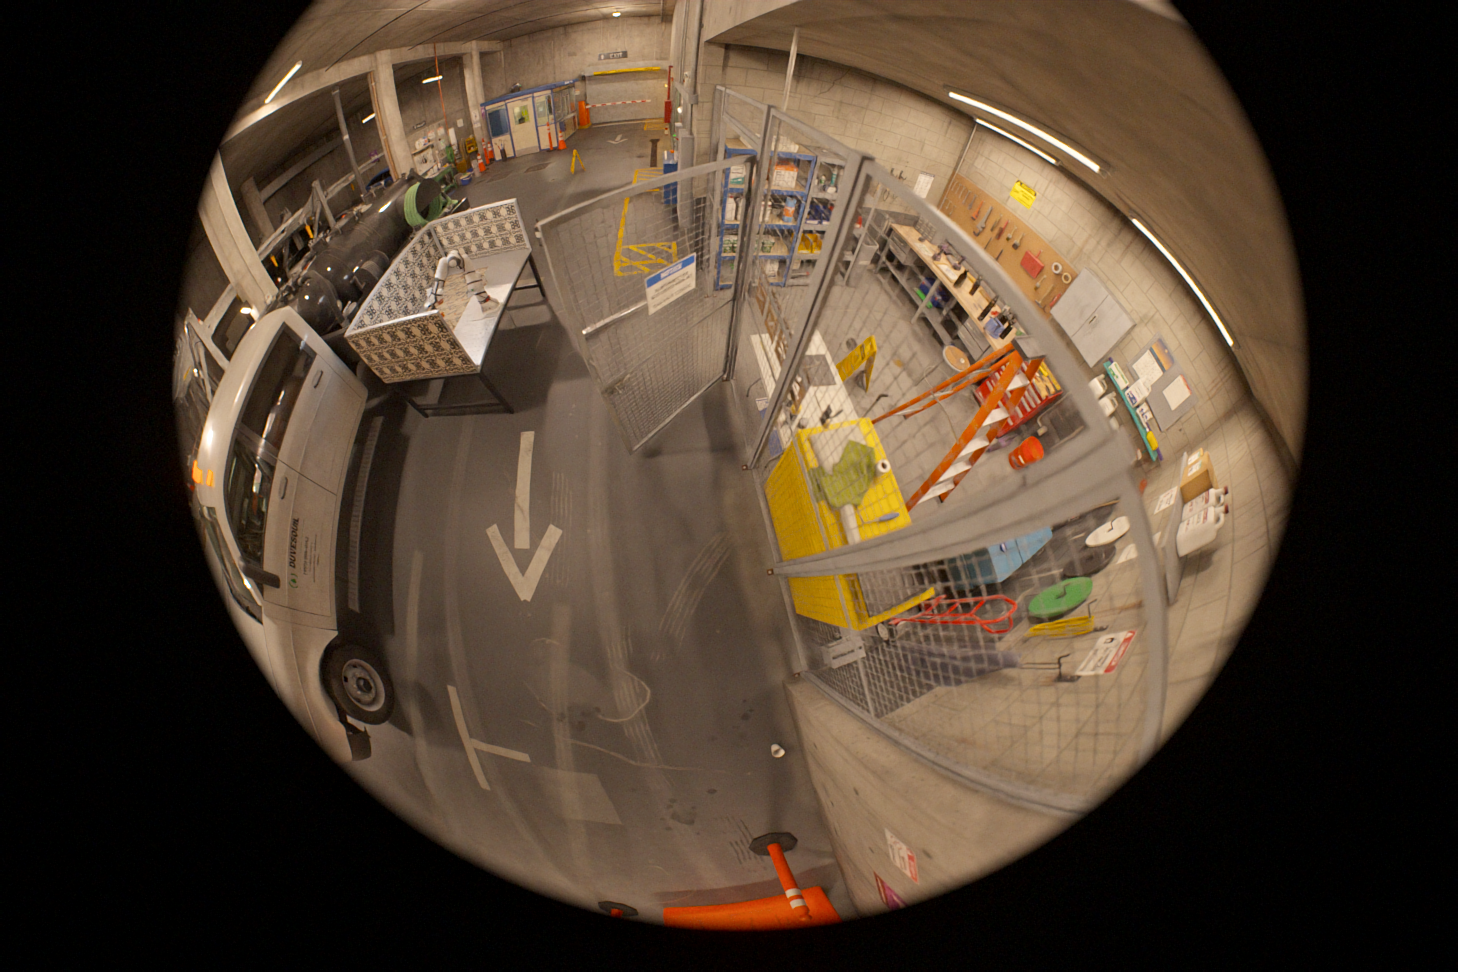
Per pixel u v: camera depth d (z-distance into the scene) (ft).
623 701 4.457
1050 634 2.193
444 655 3.688
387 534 5.129
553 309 11.611
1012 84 1.734
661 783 2.921
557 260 3.438
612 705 4.323
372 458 5.275
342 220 4.923
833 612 4.369
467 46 13.942
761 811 2.420
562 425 8.767
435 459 7.164
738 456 8.931
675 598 6.391
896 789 0.918
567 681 4.480
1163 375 3.747
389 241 7.441
